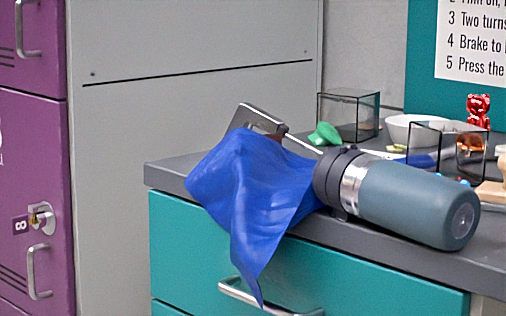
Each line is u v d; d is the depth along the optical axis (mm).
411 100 1673
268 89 1758
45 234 1551
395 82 1744
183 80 1606
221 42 1651
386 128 1563
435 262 937
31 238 1592
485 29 1529
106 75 1489
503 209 1063
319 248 1061
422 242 940
